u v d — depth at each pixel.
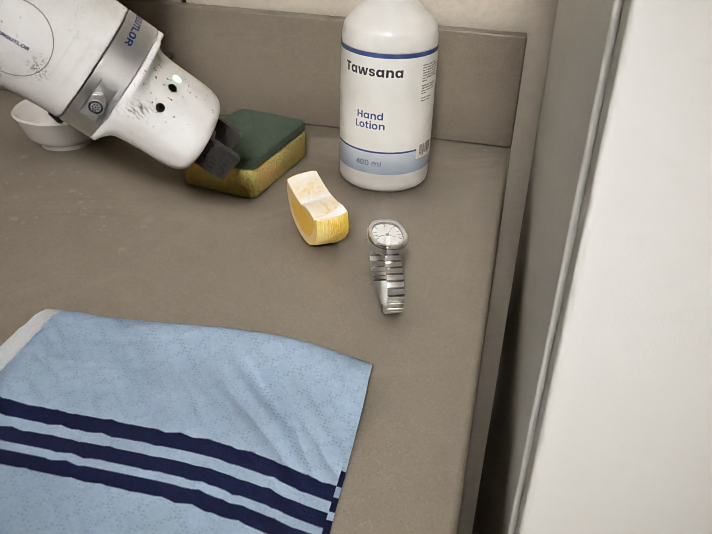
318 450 0.366
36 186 0.602
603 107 0.213
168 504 0.324
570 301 0.234
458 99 0.680
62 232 0.544
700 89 0.193
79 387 0.383
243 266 0.513
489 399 0.863
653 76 0.194
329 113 0.714
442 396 0.410
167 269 0.507
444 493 0.354
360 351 0.441
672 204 0.210
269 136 0.618
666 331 0.231
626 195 0.212
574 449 0.262
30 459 0.342
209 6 0.691
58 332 0.414
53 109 0.447
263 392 0.383
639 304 0.228
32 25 0.412
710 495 0.259
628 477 0.263
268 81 0.711
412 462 0.370
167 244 0.534
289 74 0.703
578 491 0.271
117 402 0.375
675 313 0.227
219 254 0.525
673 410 0.245
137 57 0.439
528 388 0.321
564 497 0.274
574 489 0.271
